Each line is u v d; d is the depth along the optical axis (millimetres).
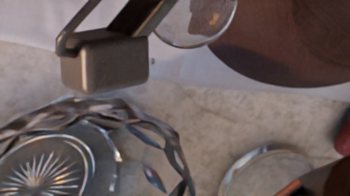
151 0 270
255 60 455
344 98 531
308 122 533
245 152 527
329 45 438
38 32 433
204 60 479
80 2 433
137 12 270
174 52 469
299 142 539
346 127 532
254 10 425
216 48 465
